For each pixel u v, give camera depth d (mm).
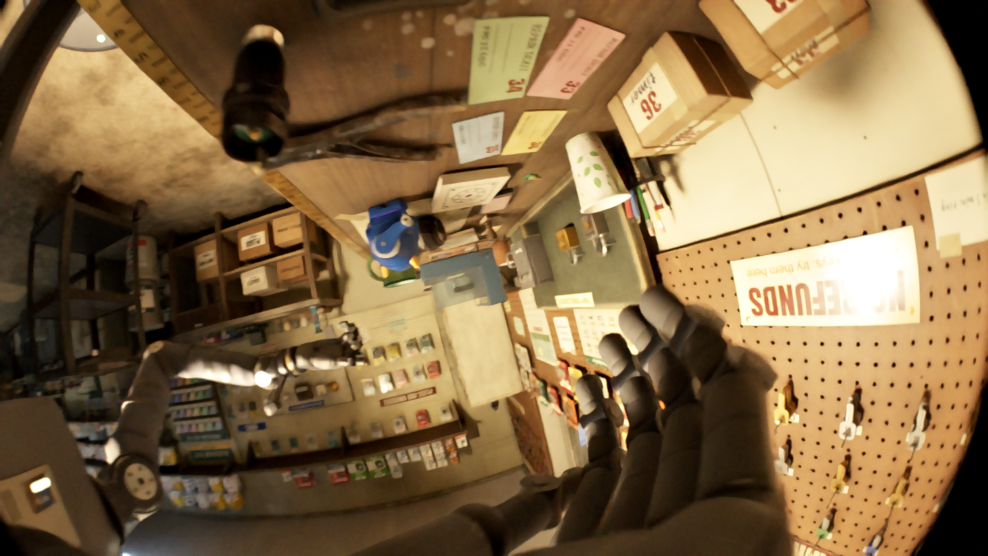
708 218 359
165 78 102
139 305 1052
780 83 141
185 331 1514
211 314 1572
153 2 56
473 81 224
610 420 97
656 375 76
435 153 324
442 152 343
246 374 457
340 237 546
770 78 136
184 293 1813
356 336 505
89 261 978
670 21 166
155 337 1849
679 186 400
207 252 1710
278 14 109
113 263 1469
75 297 603
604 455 86
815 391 188
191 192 1338
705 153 331
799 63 107
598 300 616
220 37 103
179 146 964
